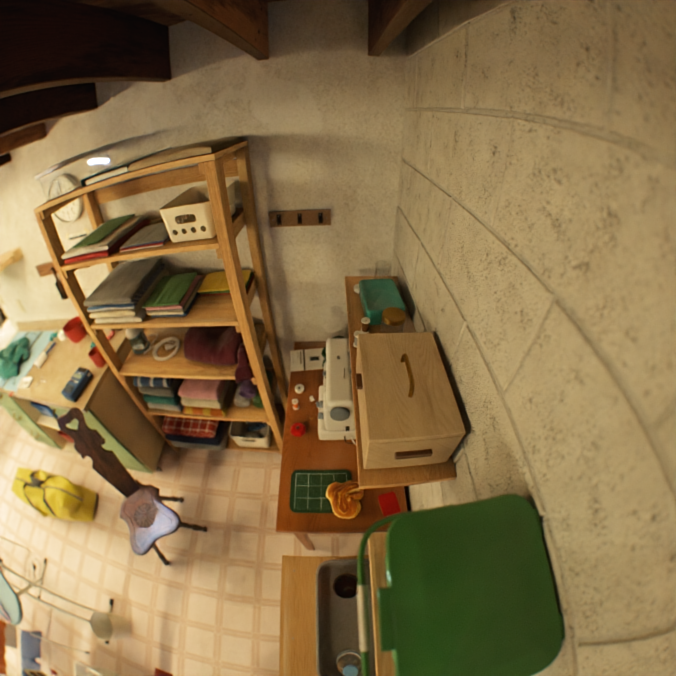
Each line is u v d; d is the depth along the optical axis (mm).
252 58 759
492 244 453
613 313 207
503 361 433
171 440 1666
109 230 919
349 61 789
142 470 1549
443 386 614
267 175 1072
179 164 687
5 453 1430
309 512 943
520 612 193
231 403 1586
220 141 785
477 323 528
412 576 254
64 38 230
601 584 142
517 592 214
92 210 1009
